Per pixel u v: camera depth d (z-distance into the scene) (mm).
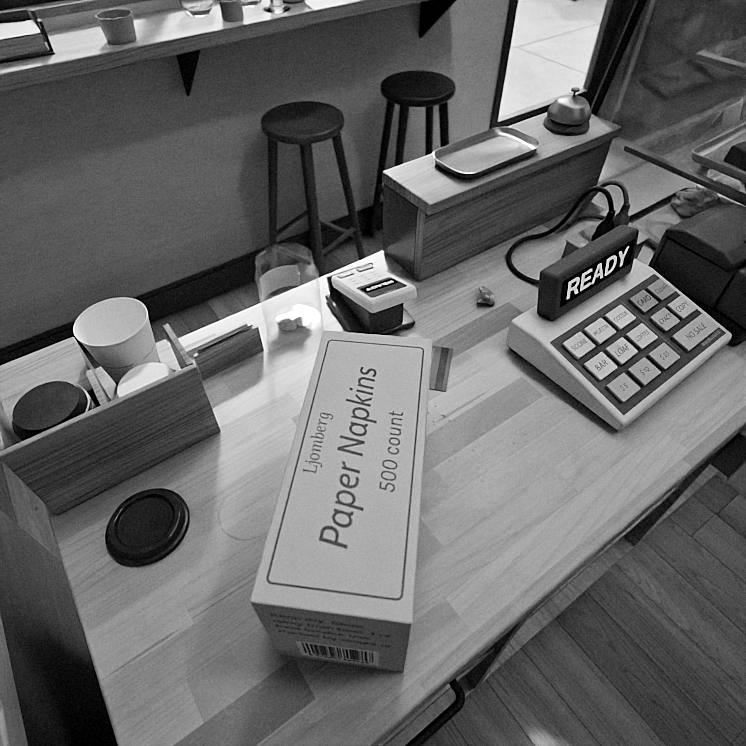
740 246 757
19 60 1272
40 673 651
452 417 709
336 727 478
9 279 1763
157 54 1374
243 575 570
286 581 408
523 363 774
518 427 698
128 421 591
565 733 1230
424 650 520
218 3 1586
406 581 408
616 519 610
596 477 647
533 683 1298
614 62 915
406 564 417
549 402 725
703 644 1354
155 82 1653
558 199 993
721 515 1590
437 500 628
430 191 804
